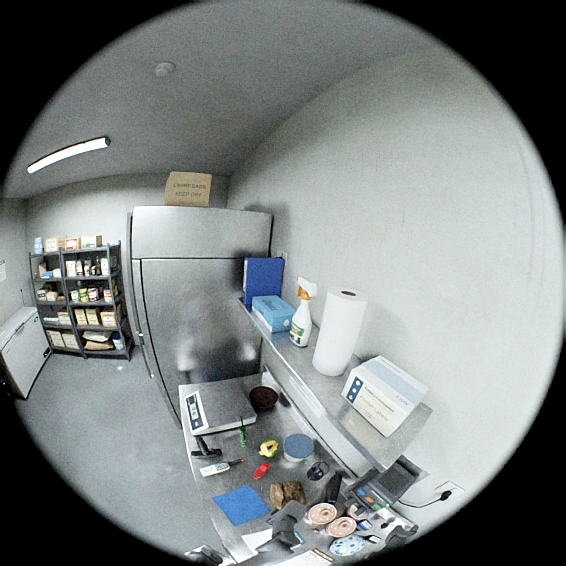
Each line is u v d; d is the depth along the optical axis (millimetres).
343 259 614
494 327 174
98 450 519
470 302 240
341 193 595
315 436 672
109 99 292
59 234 1267
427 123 238
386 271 461
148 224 750
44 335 1024
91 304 1533
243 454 603
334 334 427
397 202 404
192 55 254
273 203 1097
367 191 492
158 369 962
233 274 1041
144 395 1514
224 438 679
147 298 842
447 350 282
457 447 146
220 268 997
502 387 108
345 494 282
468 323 240
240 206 1794
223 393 900
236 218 958
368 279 520
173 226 817
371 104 374
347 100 458
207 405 789
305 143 753
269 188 1147
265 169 1206
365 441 240
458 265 269
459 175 220
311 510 278
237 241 998
